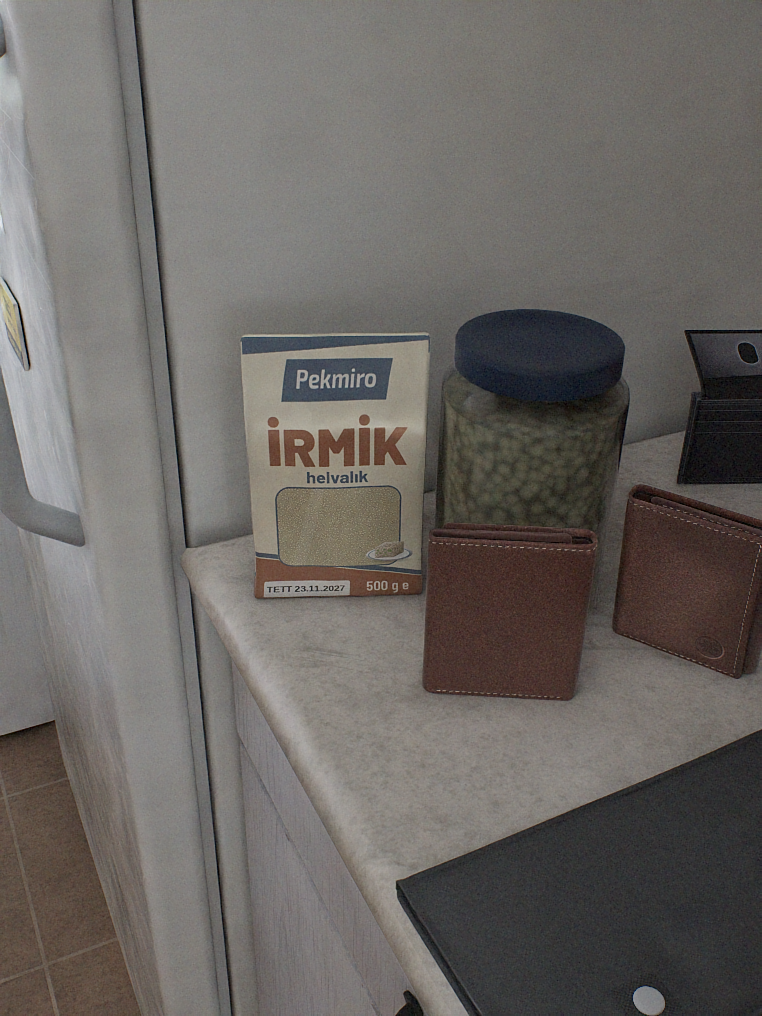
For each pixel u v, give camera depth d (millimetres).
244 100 622
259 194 654
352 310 723
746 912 472
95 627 830
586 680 624
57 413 749
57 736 1831
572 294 799
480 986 442
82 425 683
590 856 497
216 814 917
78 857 1616
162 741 842
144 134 619
